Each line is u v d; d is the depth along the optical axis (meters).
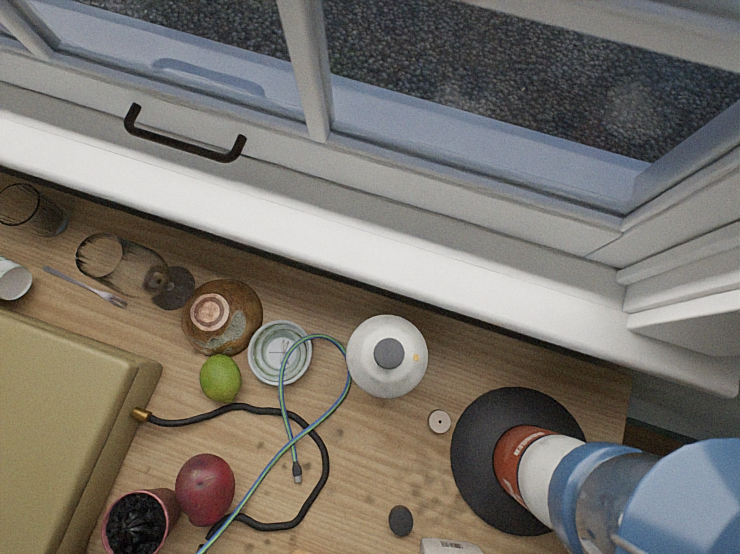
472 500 0.569
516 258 0.447
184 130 0.468
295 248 0.452
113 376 0.524
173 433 0.606
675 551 0.220
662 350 0.423
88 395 0.519
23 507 0.489
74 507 0.508
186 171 0.475
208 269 0.664
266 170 0.474
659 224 0.340
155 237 0.678
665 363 0.420
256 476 0.591
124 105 0.457
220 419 0.610
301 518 0.569
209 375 0.570
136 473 0.593
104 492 0.565
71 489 0.495
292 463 0.595
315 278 0.660
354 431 0.604
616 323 0.430
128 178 0.473
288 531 0.574
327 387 0.620
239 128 0.420
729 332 0.344
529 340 0.726
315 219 0.460
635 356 0.422
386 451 0.598
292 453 0.589
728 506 0.221
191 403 0.615
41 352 0.532
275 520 0.577
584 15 0.199
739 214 0.296
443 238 0.453
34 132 0.488
